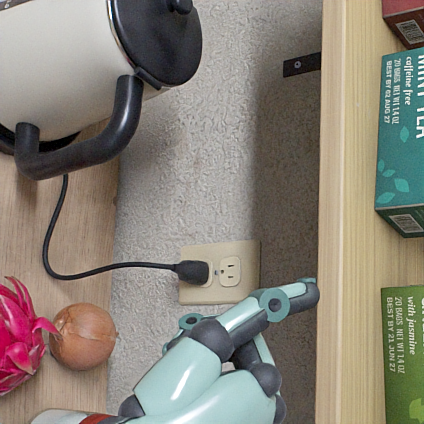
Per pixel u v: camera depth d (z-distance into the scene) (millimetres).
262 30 664
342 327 363
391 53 466
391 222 439
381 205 414
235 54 679
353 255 381
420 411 413
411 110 420
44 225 629
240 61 675
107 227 713
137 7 460
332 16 386
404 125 420
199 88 700
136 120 480
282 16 653
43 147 607
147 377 209
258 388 220
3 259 582
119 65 473
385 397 425
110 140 473
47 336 628
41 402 618
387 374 424
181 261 639
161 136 721
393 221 436
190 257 672
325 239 372
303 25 638
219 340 219
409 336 415
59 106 520
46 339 627
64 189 647
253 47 668
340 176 371
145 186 725
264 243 633
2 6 494
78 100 512
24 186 606
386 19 450
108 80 488
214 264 655
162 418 201
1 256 580
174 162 706
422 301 409
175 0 478
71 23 461
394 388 422
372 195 415
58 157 497
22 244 603
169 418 202
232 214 657
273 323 618
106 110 535
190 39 522
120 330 721
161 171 715
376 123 428
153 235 711
